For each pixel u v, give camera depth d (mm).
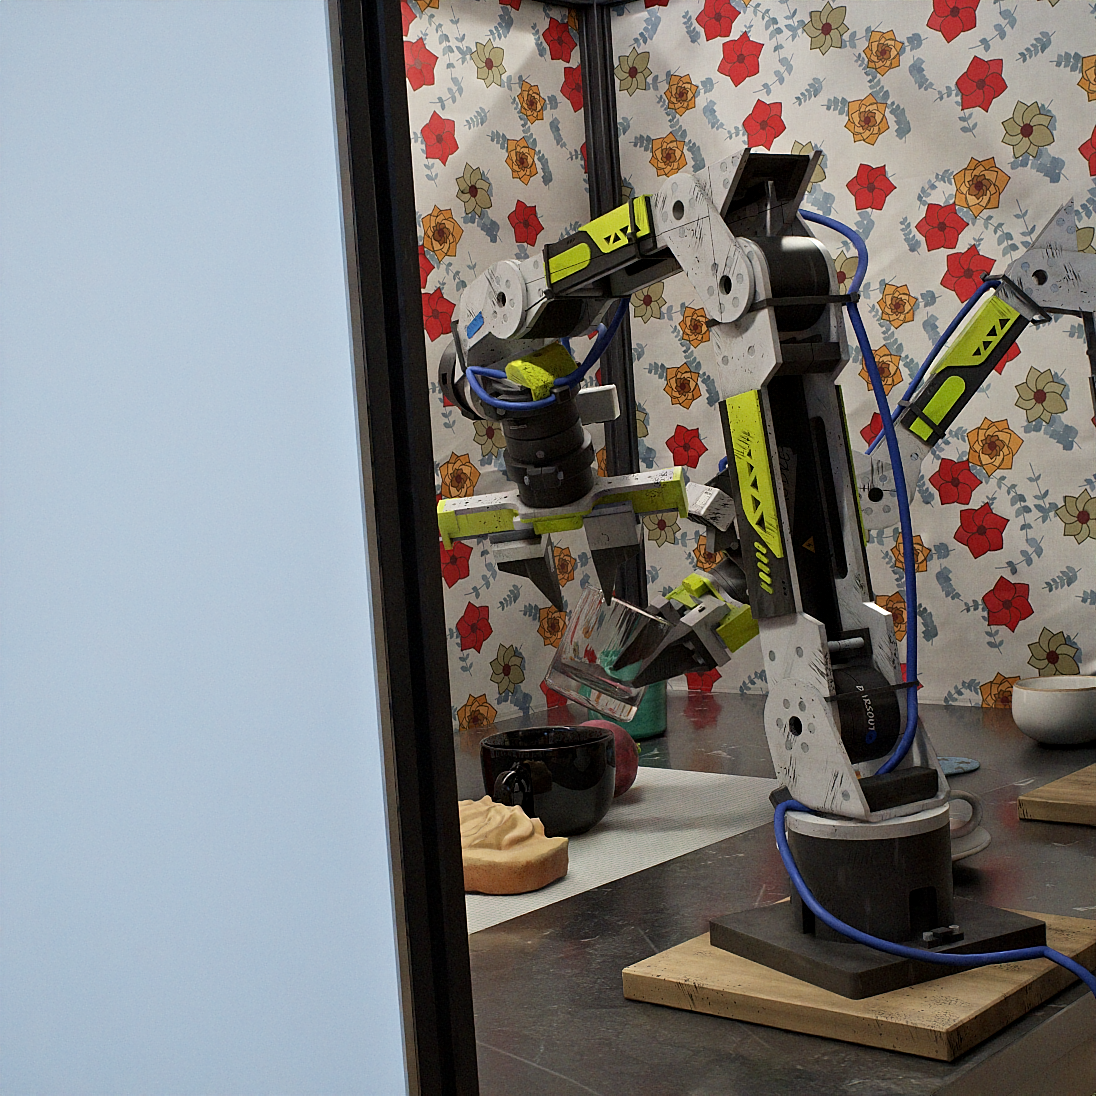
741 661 2169
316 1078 641
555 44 2168
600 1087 920
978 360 1408
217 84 623
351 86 594
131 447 675
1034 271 1398
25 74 696
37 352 708
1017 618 1929
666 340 2195
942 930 1012
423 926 617
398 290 611
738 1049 961
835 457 1089
